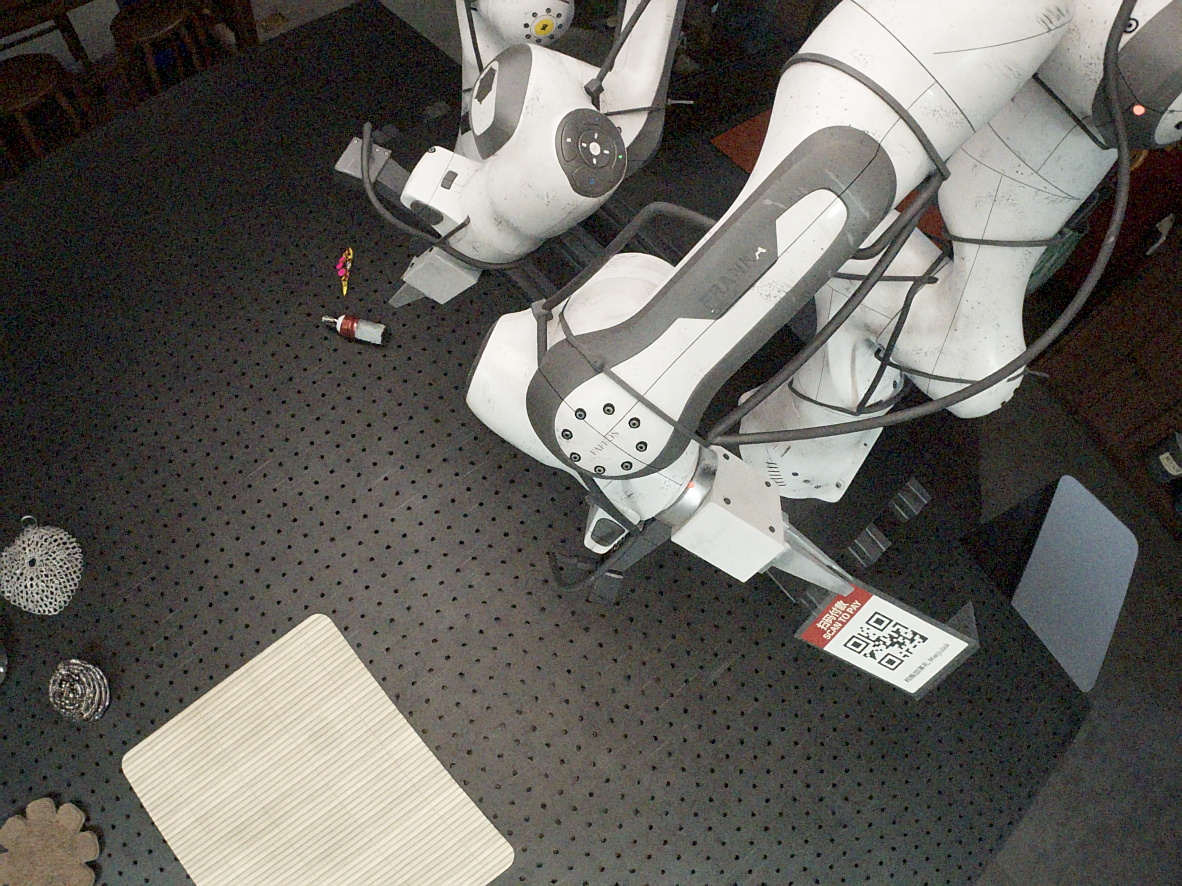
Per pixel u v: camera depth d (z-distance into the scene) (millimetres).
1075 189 449
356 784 741
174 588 803
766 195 343
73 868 626
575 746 796
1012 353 567
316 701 774
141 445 877
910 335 602
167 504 845
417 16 2654
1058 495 1300
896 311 602
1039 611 1187
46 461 839
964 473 2054
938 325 579
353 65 1230
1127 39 302
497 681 816
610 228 1118
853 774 815
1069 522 1277
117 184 1051
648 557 903
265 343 966
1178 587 1994
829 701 852
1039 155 442
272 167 1096
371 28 1283
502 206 571
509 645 836
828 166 331
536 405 422
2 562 771
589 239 1051
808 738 829
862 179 333
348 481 893
